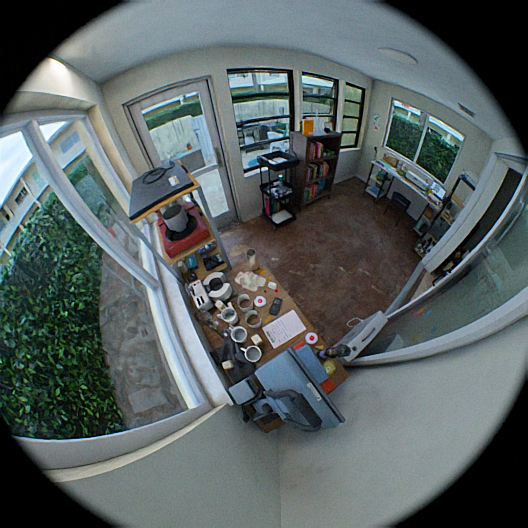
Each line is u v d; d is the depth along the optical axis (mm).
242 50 675
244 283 1073
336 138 1791
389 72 564
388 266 1861
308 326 908
